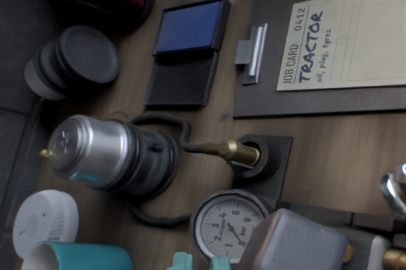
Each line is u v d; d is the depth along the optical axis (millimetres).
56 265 512
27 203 629
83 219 601
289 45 444
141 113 578
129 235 535
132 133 474
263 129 448
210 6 521
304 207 393
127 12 599
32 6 690
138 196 542
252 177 413
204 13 525
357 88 389
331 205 382
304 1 449
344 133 391
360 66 390
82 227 599
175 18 558
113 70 621
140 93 590
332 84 403
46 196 606
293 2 458
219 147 399
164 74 563
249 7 501
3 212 688
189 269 251
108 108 628
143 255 512
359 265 318
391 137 364
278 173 419
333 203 381
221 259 268
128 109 598
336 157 390
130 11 616
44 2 703
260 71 463
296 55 436
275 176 420
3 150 675
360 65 390
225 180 463
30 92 699
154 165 497
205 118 503
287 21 456
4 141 675
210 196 366
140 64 605
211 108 500
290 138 420
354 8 408
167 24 565
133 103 594
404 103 359
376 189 361
